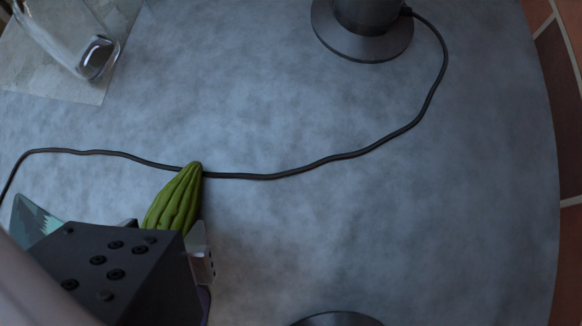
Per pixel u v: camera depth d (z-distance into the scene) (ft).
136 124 0.778
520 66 0.850
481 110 0.788
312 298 0.608
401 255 0.643
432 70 0.839
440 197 0.696
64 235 0.356
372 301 0.600
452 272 0.616
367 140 0.759
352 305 0.598
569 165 0.757
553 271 0.573
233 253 0.651
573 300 0.511
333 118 0.783
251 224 0.680
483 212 0.673
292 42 0.874
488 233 0.649
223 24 0.904
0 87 0.835
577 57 0.751
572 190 0.713
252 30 0.893
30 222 0.636
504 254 0.620
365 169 0.730
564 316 0.514
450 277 0.611
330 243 0.661
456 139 0.756
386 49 0.834
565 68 0.826
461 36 0.891
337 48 0.841
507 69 0.844
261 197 0.706
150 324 0.253
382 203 0.696
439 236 0.656
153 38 0.891
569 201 0.715
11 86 0.835
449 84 0.821
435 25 0.905
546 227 0.635
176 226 0.575
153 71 0.843
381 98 0.804
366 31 0.812
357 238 0.664
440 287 0.602
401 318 0.576
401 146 0.752
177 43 0.880
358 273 0.630
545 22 0.947
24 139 0.752
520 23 0.928
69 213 0.668
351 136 0.764
